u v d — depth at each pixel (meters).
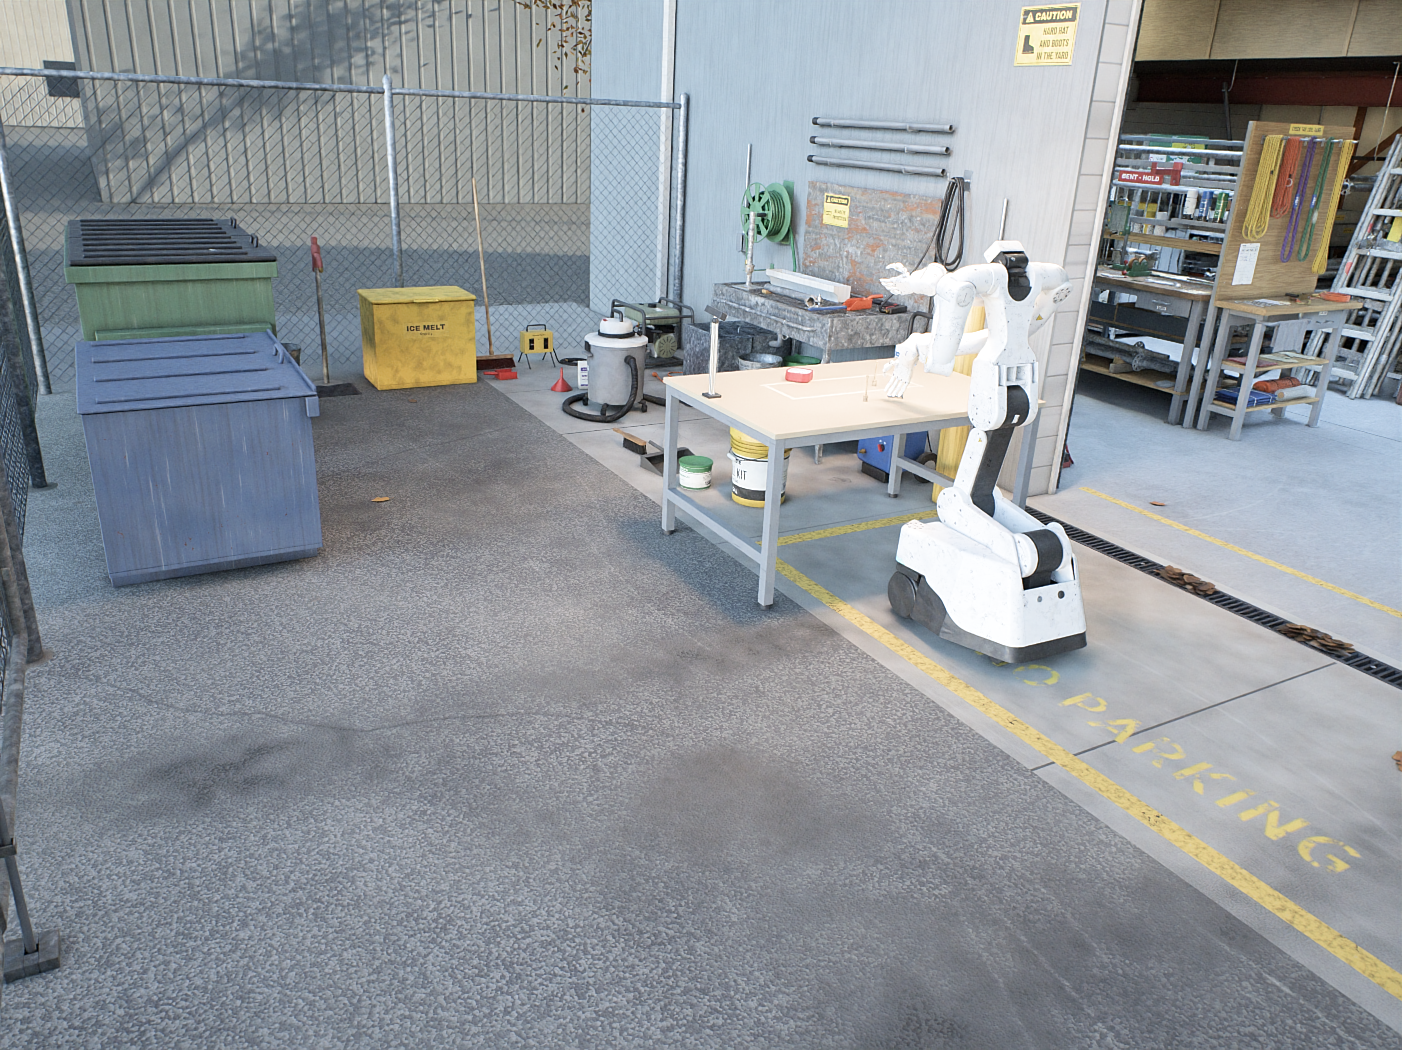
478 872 2.598
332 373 7.191
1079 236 4.984
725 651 3.725
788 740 3.211
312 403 3.943
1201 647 3.923
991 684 3.591
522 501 5.040
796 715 3.347
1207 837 2.859
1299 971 2.413
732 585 4.250
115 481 3.721
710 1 7.351
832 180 6.436
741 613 4.015
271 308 5.133
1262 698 3.585
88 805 2.771
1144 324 7.609
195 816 2.748
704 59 7.527
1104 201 4.960
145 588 3.983
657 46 8.095
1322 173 6.628
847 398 4.307
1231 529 5.123
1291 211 6.543
